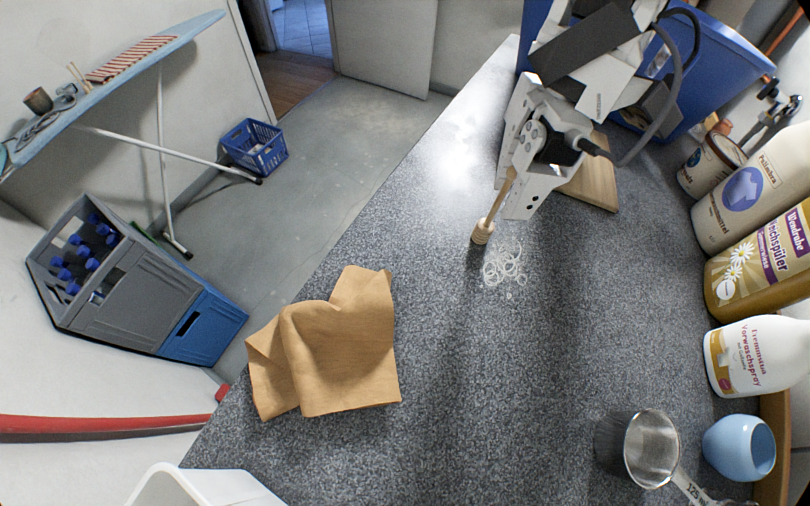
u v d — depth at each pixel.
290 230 1.366
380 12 1.542
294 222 1.391
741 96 0.419
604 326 0.253
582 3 0.107
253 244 1.322
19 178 0.625
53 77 0.602
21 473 0.148
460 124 0.404
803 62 0.243
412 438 0.207
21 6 0.396
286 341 0.205
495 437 0.206
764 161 0.209
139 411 0.442
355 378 0.214
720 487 0.162
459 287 0.274
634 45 0.102
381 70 1.920
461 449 0.202
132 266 0.562
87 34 0.634
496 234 0.306
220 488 0.133
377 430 0.209
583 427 0.207
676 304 0.264
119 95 0.864
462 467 0.195
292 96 1.986
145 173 1.139
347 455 0.199
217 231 1.357
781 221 0.182
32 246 0.586
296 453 0.197
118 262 0.523
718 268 0.257
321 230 1.369
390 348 0.236
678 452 0.156
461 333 0.251
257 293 1.196
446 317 0.258
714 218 0.282
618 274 0.283
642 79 0.140
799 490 0.121
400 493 0.185
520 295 0.270
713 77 0.272
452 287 0.273
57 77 0.615
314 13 3.084
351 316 0.199
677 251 0.302
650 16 0.090
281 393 0.207
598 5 0.102
